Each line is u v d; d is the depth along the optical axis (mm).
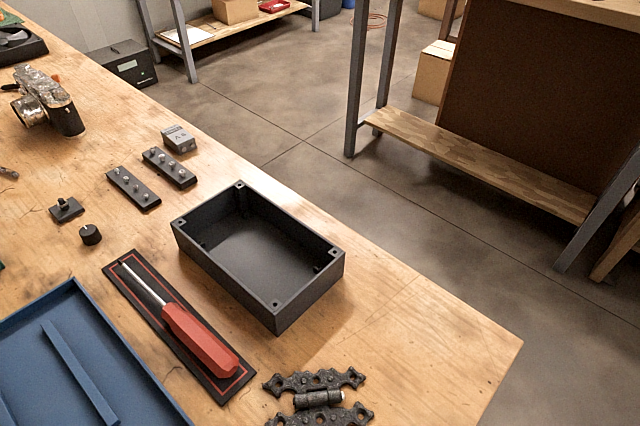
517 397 1145
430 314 364
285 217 405
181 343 338
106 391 310
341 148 1971
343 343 343
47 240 420
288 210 455
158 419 296
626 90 1294
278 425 297
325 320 358
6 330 345
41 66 696
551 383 1174
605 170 1465
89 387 305
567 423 1098
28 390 310
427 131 1767
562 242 1559
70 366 316
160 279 383
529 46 1420
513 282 1424
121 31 2393
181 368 326
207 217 422
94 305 350
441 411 305
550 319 1322
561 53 1364
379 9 3339
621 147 1390
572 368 1207
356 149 1967
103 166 506
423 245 1540
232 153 529
